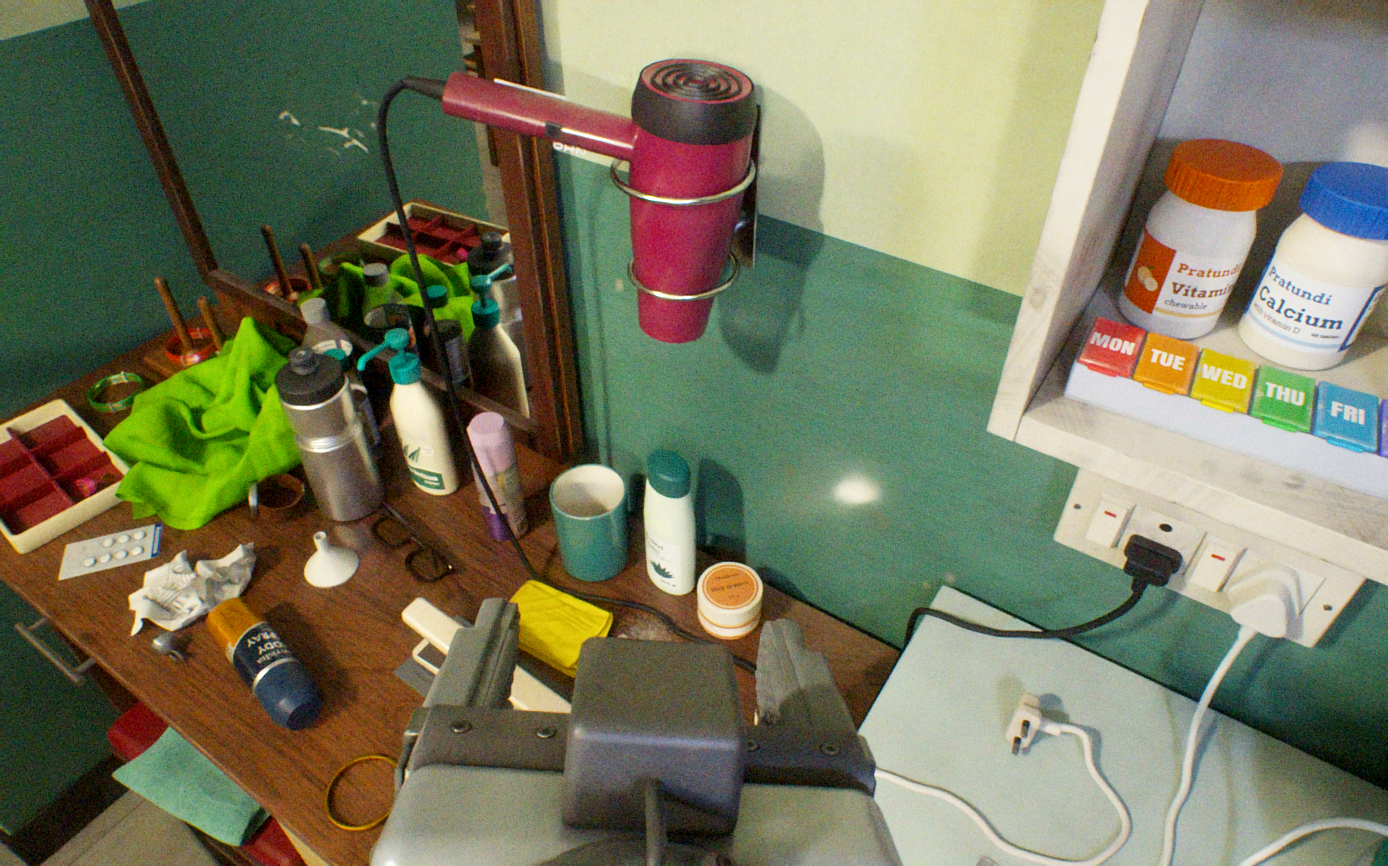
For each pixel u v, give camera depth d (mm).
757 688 283
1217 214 445
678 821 159
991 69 542
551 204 796
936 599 780
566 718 195
